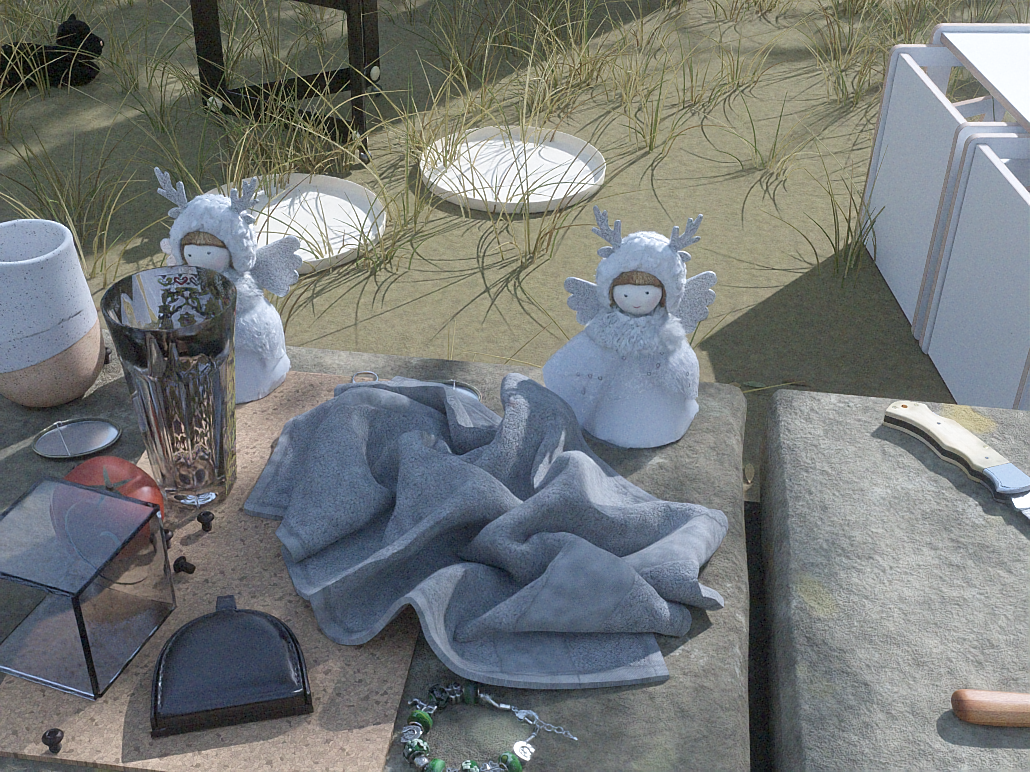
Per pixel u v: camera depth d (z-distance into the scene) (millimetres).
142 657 721
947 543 821
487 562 775
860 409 944
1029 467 889
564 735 683
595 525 760
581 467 781
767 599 842
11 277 855
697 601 745
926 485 870
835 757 677
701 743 683
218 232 882
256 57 3460
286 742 673
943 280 2274
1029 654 741
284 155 2843
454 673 721
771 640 794
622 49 3433
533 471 812
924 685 720
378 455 855
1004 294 2027
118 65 3319
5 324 871
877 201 2622
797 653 739
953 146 2194
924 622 761
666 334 869
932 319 2319
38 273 861
